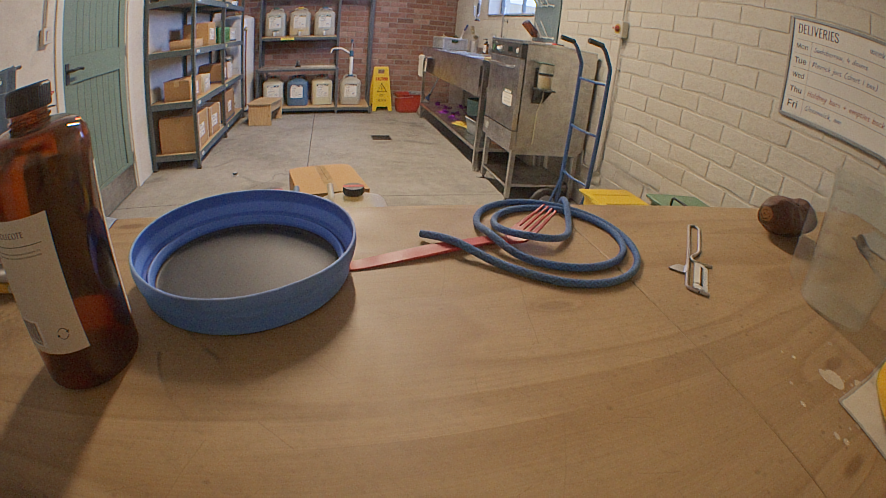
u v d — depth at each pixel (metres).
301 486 0.168
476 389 0.236
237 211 0.377
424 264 0.354
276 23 4.669
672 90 2.022
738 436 0.203
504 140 2.818
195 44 2.668
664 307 0.325
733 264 0.411
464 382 0.241
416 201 2.809
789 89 1.300
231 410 0.200
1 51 0.882
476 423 0.214
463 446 0.200
